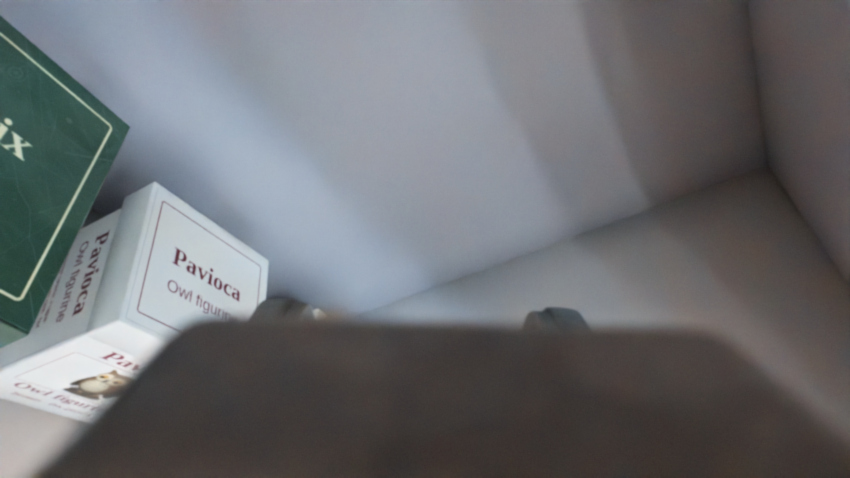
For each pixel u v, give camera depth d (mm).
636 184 560
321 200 552
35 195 271
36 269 258
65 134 300
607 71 460
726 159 542
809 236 494
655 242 564
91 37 413
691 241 546
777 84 430
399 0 406
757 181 547
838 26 302
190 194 536
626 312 537
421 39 430
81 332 353
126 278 353
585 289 572
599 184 558
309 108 471
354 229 587
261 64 438
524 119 492
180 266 393
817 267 476
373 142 502
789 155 471
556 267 604
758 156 541
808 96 381
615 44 442
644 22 429
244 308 437
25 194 267
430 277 656
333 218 573
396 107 475
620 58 452
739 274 505
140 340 353
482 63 448
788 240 501
